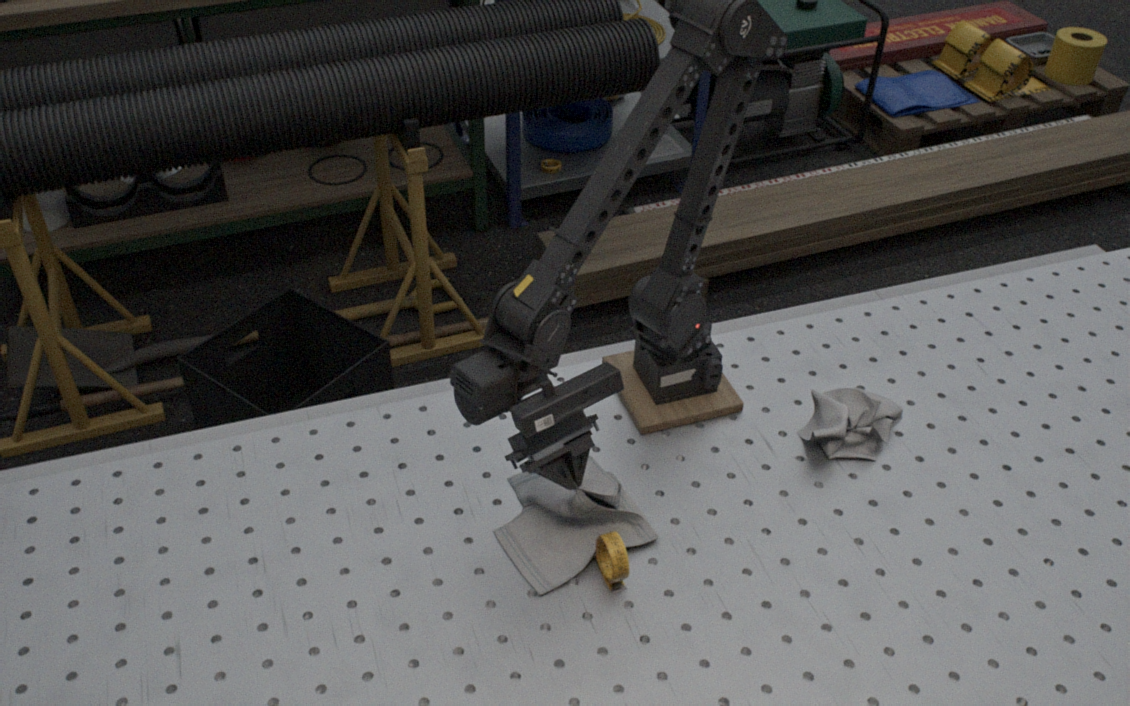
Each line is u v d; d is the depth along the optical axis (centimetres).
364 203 309.6
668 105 116.8
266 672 115.6
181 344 278.6
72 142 215.7
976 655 118.7
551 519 132.9
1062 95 382.3
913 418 148.5
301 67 245.7
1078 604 124.3
